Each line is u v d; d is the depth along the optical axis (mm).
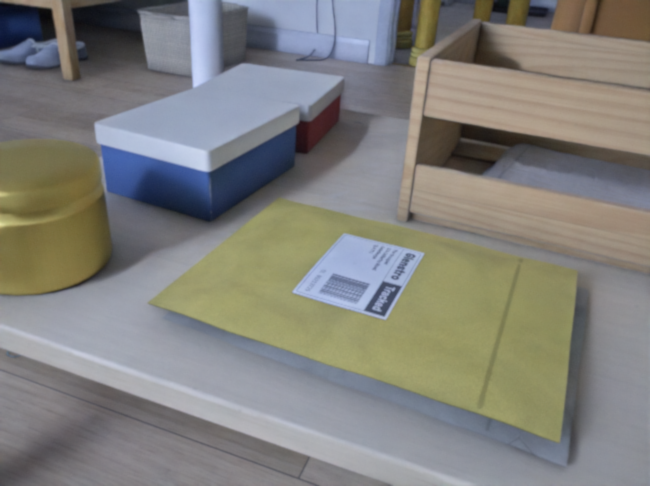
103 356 388
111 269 479
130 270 479
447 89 509
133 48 2642
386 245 484
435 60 504
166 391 374
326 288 424
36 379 814
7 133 1629
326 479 698
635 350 426
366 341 379
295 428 346
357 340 380
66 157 456
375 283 433
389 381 354
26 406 770
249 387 371
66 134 1649
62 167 439
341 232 502
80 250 446
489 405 342
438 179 548
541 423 333
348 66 2576
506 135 754
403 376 358
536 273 469
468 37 653
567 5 923
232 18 2381
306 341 381
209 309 406
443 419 349
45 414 760
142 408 778
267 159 627
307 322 393
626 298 485
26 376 818
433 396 346
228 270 444
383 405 364
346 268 448
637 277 516
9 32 2512
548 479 322
